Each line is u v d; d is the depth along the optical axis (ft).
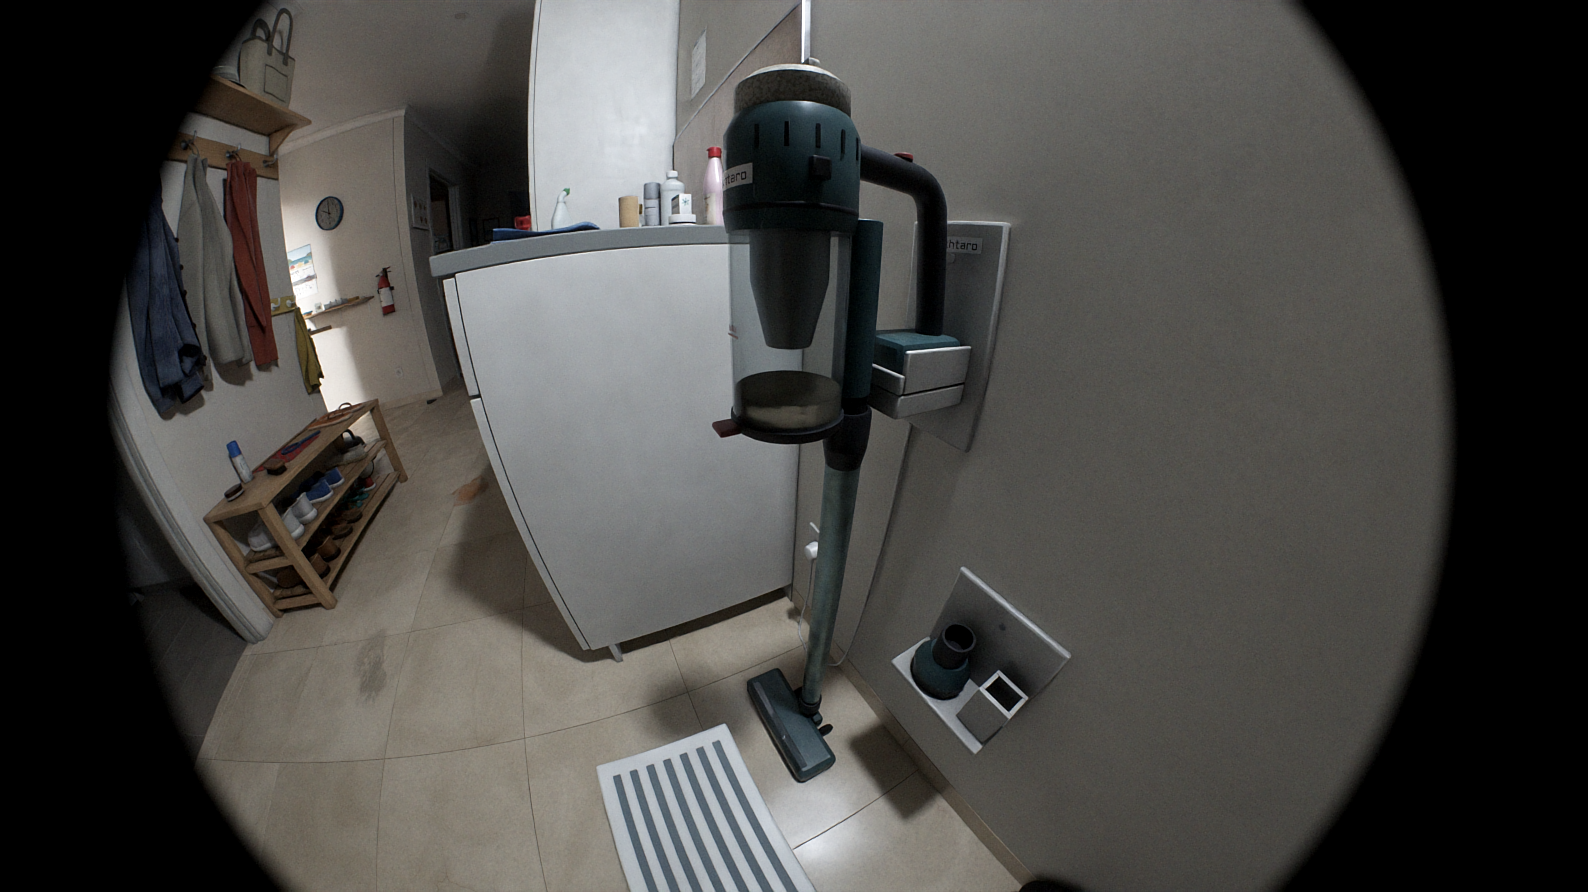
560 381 1.554
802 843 1.402
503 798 1.341
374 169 4.675
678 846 0.985
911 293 1.281
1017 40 0.607
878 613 1.964
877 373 1.078
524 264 1.267
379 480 3.903
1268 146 0.233
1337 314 0.216
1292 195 0.231
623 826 1.028
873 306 0.936
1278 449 0.379
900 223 1.274
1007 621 1.134
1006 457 1.106
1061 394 0.892
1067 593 0.937
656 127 3.490
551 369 1.511
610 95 3.051
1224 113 0.283
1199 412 0.549
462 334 1.242
